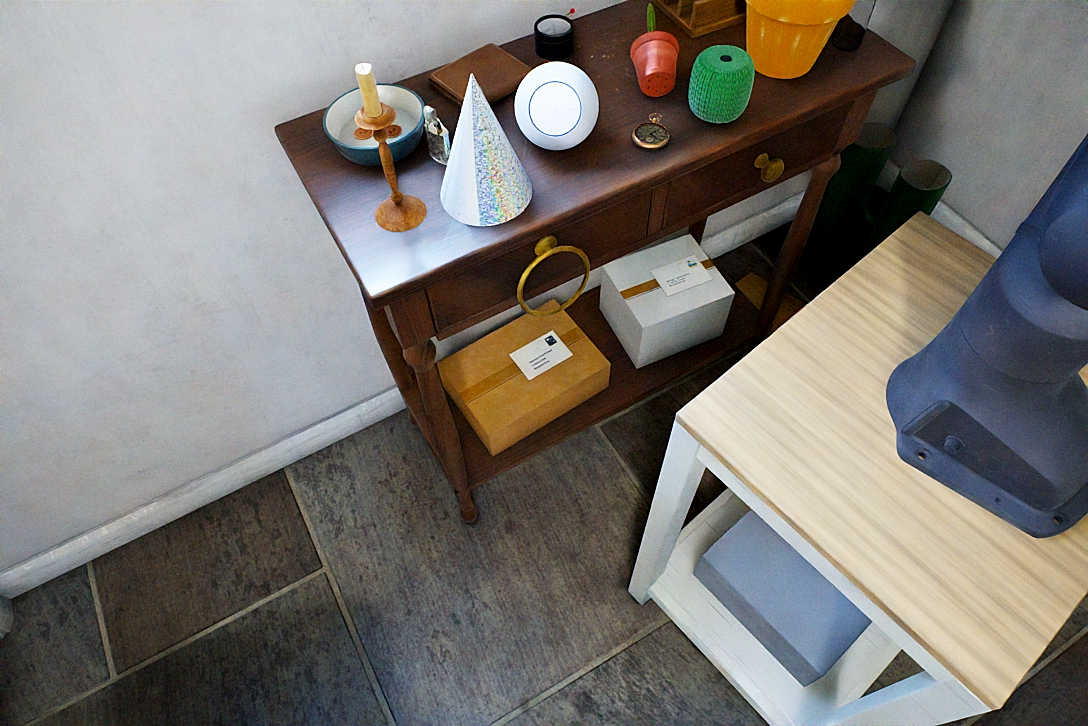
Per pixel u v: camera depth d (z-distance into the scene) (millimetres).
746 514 1183
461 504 1366
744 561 1139
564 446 1540
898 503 705
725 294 1361
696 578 1227
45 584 1402
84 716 1267
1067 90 1423
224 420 1349
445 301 865
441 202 831
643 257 1417
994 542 680
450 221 813
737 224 1781
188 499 1443
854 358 801
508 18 1021
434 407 1045
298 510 1476
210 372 1238
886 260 879
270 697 1278
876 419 758
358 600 1370
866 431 750
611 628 1329
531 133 835
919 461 719
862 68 950
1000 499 695
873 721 816
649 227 974
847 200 1614
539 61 976
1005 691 608
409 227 807
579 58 977
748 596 1109
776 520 731
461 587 1379
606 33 1008
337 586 1389
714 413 768
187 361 1191
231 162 967
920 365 722
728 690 1263
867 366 795
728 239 1785
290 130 910
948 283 856
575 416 1384
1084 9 1334
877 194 1916
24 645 1338
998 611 645
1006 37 1485
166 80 845
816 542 688
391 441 1558
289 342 1283
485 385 1329
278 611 1362
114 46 790
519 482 1497
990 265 870
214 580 1398
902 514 699
